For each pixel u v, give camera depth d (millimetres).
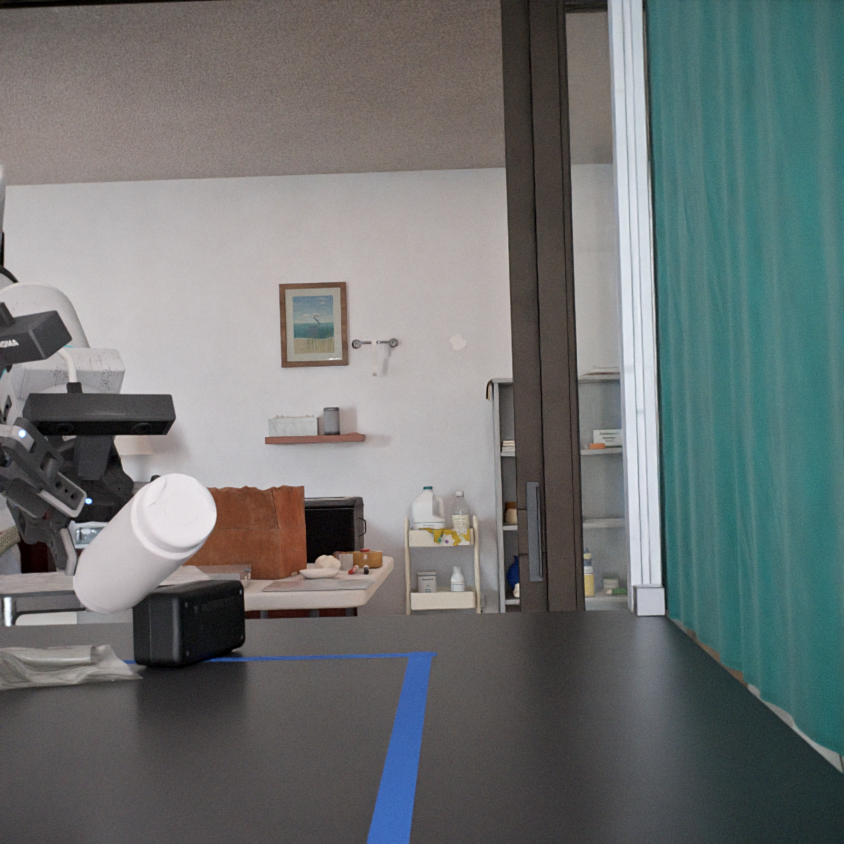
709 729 1102
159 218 6982
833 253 949
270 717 1207
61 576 3156
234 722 1190
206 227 6973
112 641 1723
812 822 832
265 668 1475
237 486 6945
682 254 1620
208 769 1018
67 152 6276
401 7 4337
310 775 990
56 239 6996
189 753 1074
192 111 5587
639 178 1854
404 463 6921
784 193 1089
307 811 892
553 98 2581
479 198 6933
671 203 1703
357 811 889
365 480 6926
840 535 977
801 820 837
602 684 1318
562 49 2586
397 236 6943
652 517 1845
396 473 6922
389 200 6947
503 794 920
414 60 4942
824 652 1024
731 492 1378
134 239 6984
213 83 5169
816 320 1024
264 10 4325
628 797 903
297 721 1186
